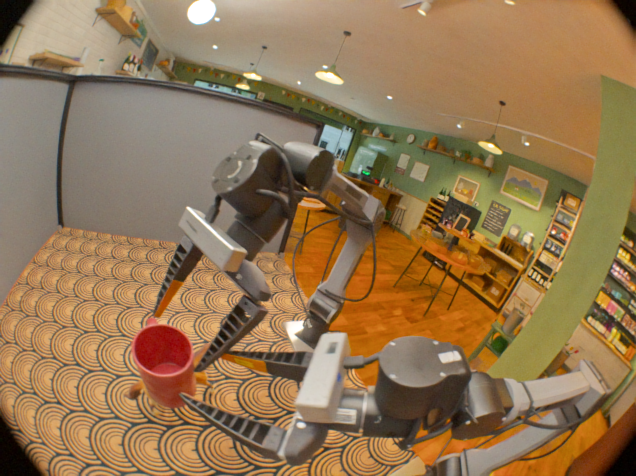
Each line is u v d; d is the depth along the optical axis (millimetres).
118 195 680
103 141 561
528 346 1013
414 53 1998
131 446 187
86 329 343
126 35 1386
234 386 442
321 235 3900
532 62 1002
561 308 873
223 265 207
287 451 127
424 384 127
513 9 619
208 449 272
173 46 3154
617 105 409
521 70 1211
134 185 702
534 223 3093
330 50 2701
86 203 609
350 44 2336
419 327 2271
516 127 2378
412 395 129
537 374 881
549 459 533
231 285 791
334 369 166
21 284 249
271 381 495
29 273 301
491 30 981
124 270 601
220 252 210
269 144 251
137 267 647
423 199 5489
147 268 669
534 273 2859
